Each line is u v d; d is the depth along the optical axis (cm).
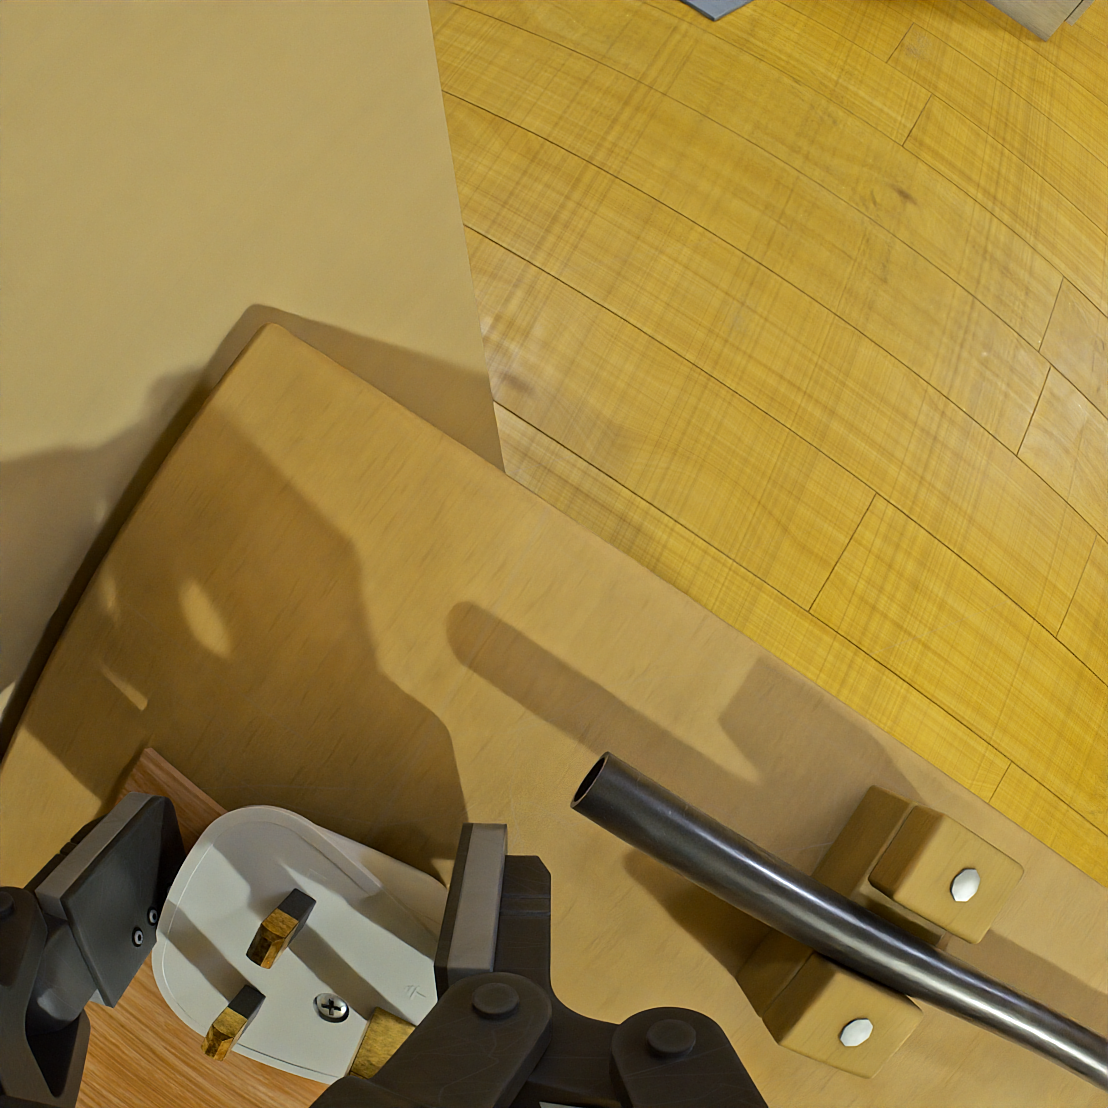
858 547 94.5
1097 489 96.3
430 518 13.4
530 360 96.7
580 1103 6.2
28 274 8.5
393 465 13.5
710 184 100.4
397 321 22.6
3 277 8.0
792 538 94.5
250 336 15.6
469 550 13.3
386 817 12.7
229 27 8.6
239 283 14.0
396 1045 9.3
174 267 11.7
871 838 11.6
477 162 100.3
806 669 92.5
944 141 103.1
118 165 8.8
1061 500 95.8
